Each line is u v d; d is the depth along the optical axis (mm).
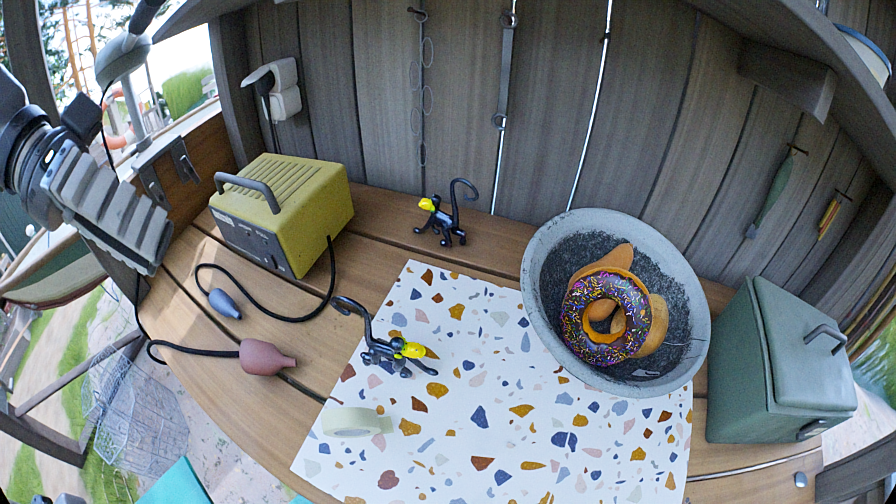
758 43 115
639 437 223
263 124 535
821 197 160
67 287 381
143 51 209
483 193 474
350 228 462
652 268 333
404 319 346
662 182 338
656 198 358
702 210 327
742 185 264
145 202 75
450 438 247
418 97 399
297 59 403
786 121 159
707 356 279
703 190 309
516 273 403
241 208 327
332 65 398
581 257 365
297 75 427
